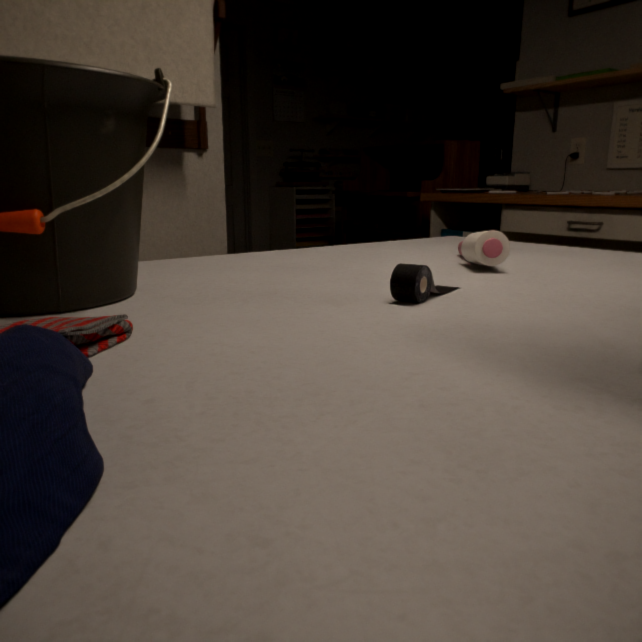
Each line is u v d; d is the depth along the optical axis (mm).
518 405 352
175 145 1770
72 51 1352
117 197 615
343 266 933
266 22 4242
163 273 865
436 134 5340
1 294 572
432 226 2617
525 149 2829
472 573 201
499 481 263
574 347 475
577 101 2586
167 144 1755
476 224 2785
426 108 5154
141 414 340
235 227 4470
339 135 4797
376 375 407
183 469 274
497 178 2688
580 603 187
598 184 2558
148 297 685
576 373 410
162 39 1463
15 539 212
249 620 180
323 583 196
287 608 185
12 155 533
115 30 1397
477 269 897
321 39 4531
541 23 2677
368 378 401
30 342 302
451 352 461
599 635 174
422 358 446
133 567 205
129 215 643
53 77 524
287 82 4405
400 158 3525
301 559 209
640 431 315
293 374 409
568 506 243
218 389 380
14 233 556
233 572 202
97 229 602
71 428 262
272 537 222
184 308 625
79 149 564
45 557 208
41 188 552
